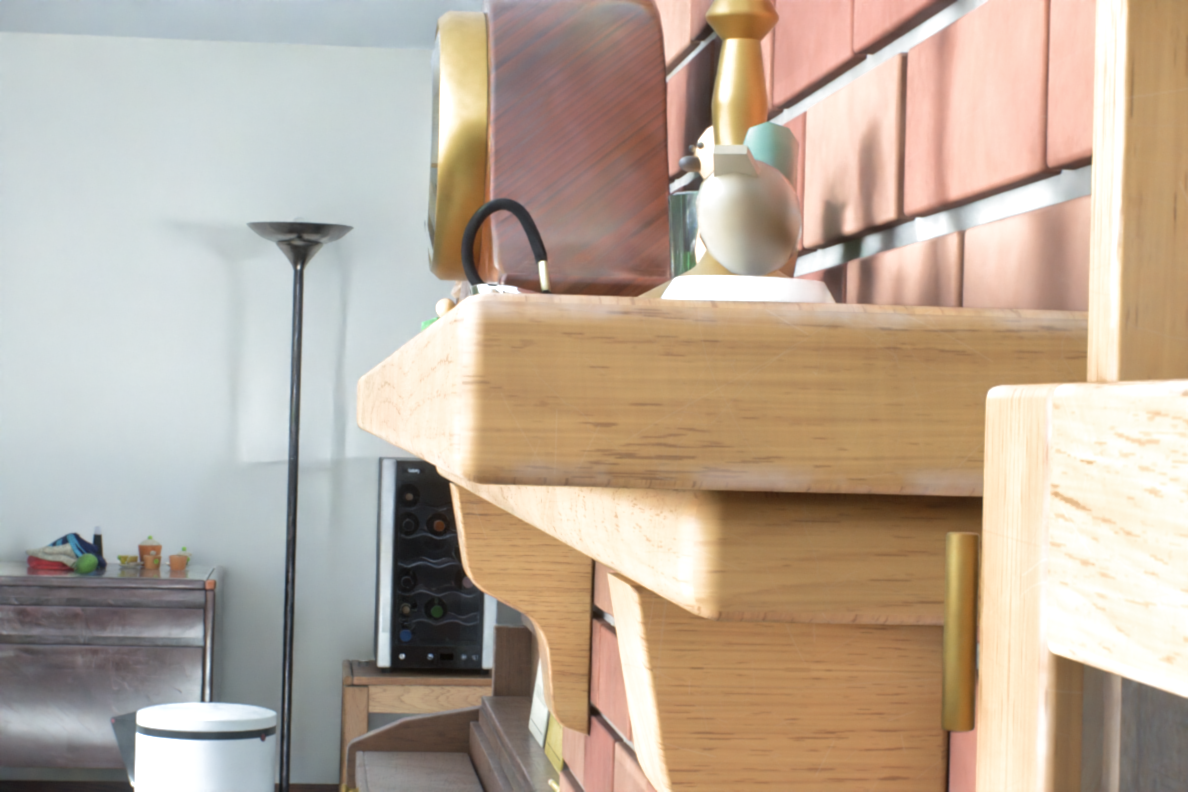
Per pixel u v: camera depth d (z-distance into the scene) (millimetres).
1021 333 714
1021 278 878
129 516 8677
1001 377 713
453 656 8219
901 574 781
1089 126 805
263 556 8722
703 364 704
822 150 1234
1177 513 422
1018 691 514
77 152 8668
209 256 8711
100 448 8668
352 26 8304
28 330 8647
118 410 8675
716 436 705
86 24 8419
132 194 8686
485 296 702
